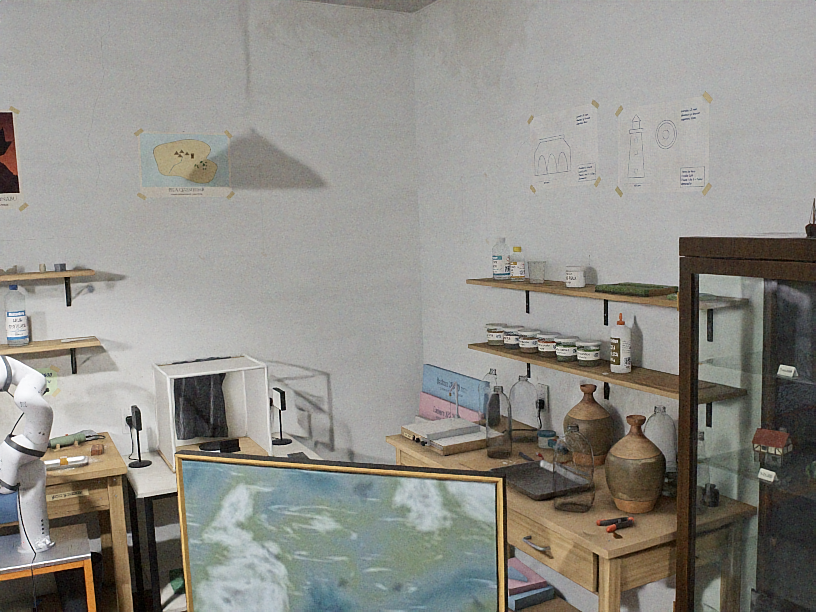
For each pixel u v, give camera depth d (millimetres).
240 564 2535
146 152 3618
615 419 3015
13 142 3366
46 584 3574
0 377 2558
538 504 2557
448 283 4051
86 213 3525
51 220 3462
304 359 4049
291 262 3975
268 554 2498
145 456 3650
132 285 3641
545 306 3348
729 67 2415
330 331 4100
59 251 3488
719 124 2469
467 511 2273
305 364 4054
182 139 3685
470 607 2305
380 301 4213
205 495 2546
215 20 3706
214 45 3714
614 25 2842
